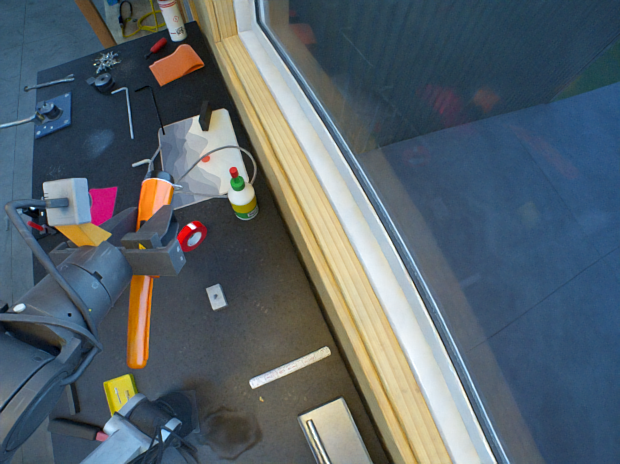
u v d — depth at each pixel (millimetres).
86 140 761
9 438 118
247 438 515
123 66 884
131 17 2039
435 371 347
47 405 146
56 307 162
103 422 507
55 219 188
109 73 872
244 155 742
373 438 520
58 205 174
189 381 550
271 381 558
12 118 1976
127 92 825
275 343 585
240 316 602
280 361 572
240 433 518
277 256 650
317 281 463
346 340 411
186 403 512
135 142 757
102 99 824
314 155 457
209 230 667
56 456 478
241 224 674
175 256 235
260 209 689
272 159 483
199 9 833
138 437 363
